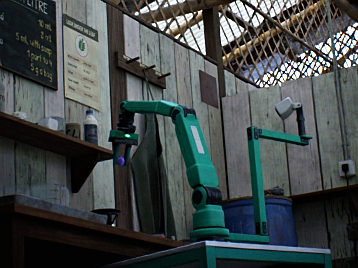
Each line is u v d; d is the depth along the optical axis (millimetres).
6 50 4272
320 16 9508
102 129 4844
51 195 4346
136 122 5149
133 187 4973
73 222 3365
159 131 5343
